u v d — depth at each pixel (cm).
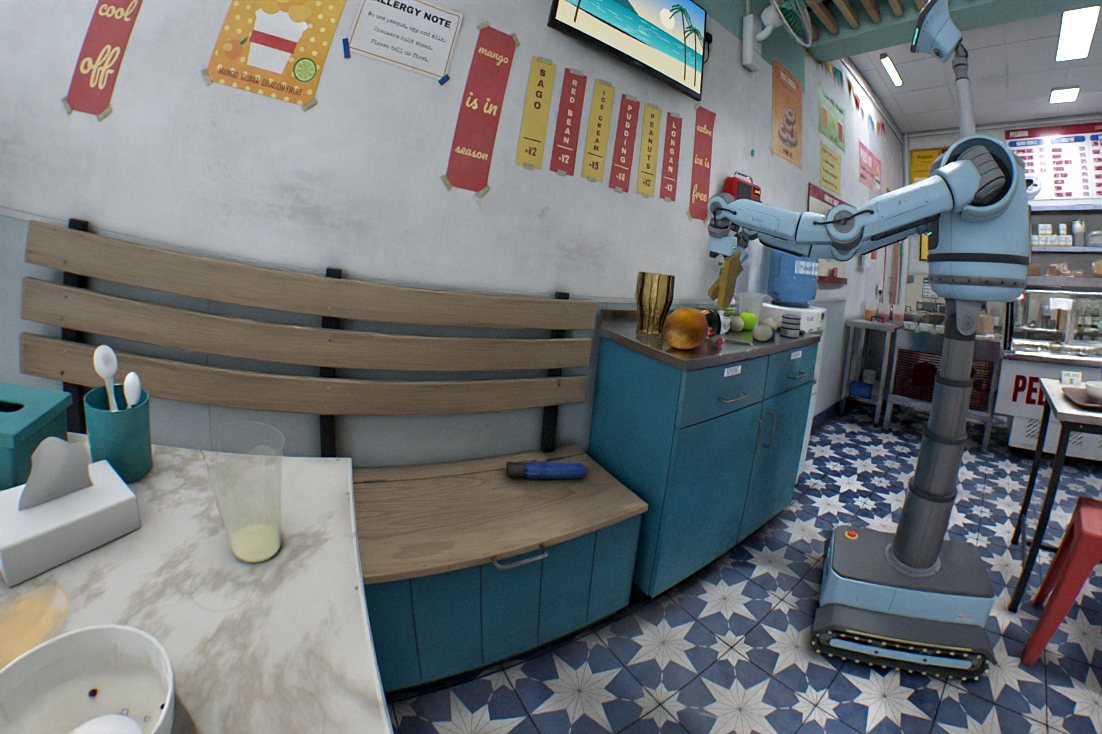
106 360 21.8
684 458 98.8
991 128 355.5
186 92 56.0
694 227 165.8
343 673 15.3
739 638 80.1
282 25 70.9
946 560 76.9
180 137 55.6
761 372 124.0
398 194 92.3
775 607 92.1
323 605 20.6
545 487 93.4
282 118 72.6
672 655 74.4
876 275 349.0
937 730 37.1
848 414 278.9
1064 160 283.5
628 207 142.6
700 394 103.1
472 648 58.3
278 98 71.7
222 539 21.0
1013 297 77.6
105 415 18.0
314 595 21.1
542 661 68.0
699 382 102.8
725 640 79.7
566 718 52.0
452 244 101.6
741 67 193.8
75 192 37.1
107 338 40.7
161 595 11.9
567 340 118.2
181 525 19.1
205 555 18.1
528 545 69.1
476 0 105.8
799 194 231.5
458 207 103.0
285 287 68.8
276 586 19.8
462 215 103.7
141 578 11.8
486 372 105.7
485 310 101.6
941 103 348.5
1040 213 301.1
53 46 30.8
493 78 109.8
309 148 77.3
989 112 334.6
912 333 243.0
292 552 24.6
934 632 59.0
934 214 80.4
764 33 187.5
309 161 77.3
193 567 16.1
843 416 274.8
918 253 413.4
